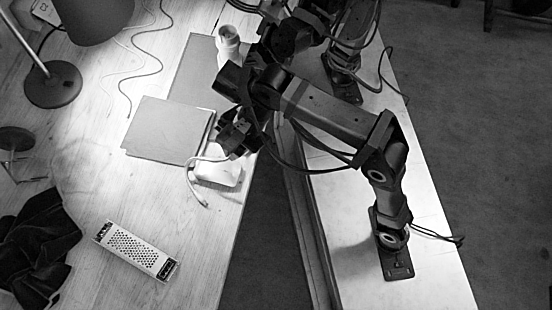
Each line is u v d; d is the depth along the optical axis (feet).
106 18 3.079
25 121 4.081
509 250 6.450
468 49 7.840
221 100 4.237
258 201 6.590
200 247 3.694
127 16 3.166
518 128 7.253
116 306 3.487
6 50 4.102
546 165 7.010
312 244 5.867
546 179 6.916
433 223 4.243
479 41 7.918
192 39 4.501
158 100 4.183
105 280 3.560
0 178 3.859
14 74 4.272
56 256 3.537
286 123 6.557
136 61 4.384
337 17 3.580
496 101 7.439
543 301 6.186
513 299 6.180
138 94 4.240
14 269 3.559
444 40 7.896
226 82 3.223
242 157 4.027
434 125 7.213
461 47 7.851
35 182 3.857
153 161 3.977
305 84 3.033
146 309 3.487
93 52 4.406
